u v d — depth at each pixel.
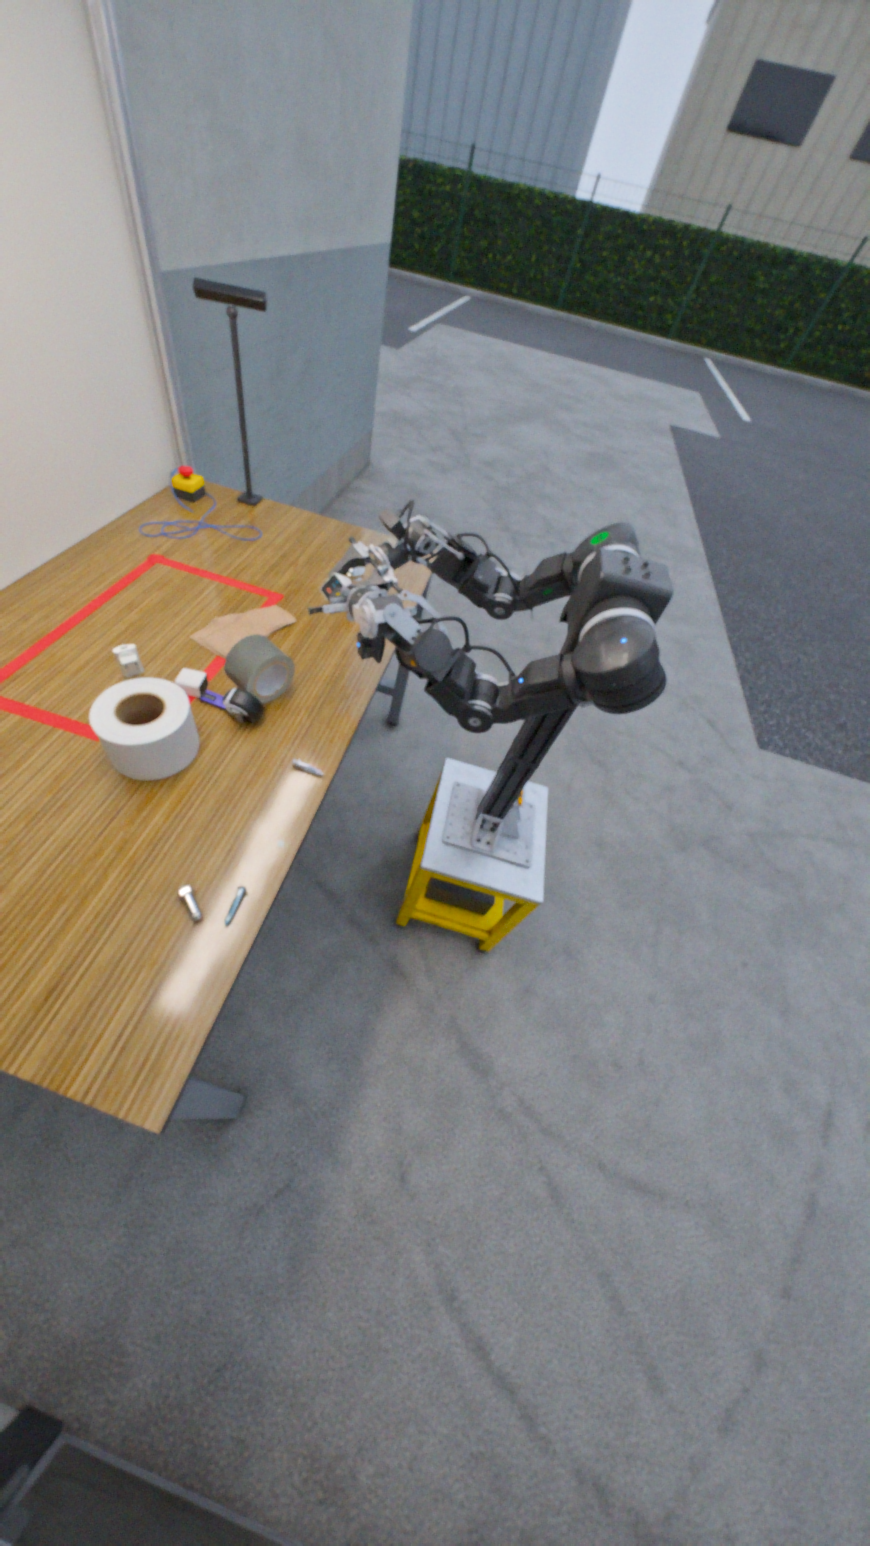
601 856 1.826
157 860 0.745
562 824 1.892
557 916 1.645
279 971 1.405
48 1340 0.933
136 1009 0.619
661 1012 1.497
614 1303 1.082
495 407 5.312
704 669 2.719
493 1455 0.927
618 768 2.130
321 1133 1.190
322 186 2.032
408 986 1.433
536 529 3.528
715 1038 1.473
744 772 2.237
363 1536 0.852
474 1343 1.013
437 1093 1.278
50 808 0.772
